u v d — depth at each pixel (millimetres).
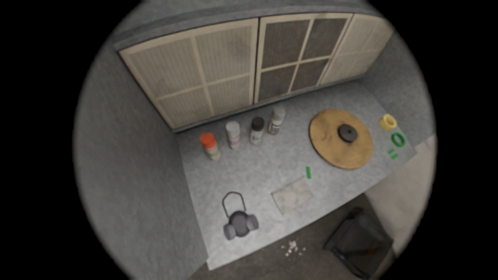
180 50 513
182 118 808
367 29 743
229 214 757
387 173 892
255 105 950
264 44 628
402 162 931
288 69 811
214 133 945
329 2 572
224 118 996
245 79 756
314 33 665
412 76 831
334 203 804
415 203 1107
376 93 1137
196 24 453
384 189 1412
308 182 847
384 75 1024
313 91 1143
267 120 1008
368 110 1102
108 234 202
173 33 457
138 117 478
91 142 236
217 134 943
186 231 541
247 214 740
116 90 377
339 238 1323
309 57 790
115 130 328
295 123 1010
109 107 325
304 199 803
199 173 835
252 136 842
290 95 1008
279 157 901
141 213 322
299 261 1382
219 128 962
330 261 1386
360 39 798
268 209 777
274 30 587
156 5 396
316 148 899
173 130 842
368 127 1034
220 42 549
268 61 715
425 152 949
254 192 809
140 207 327
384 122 1010
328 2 570
